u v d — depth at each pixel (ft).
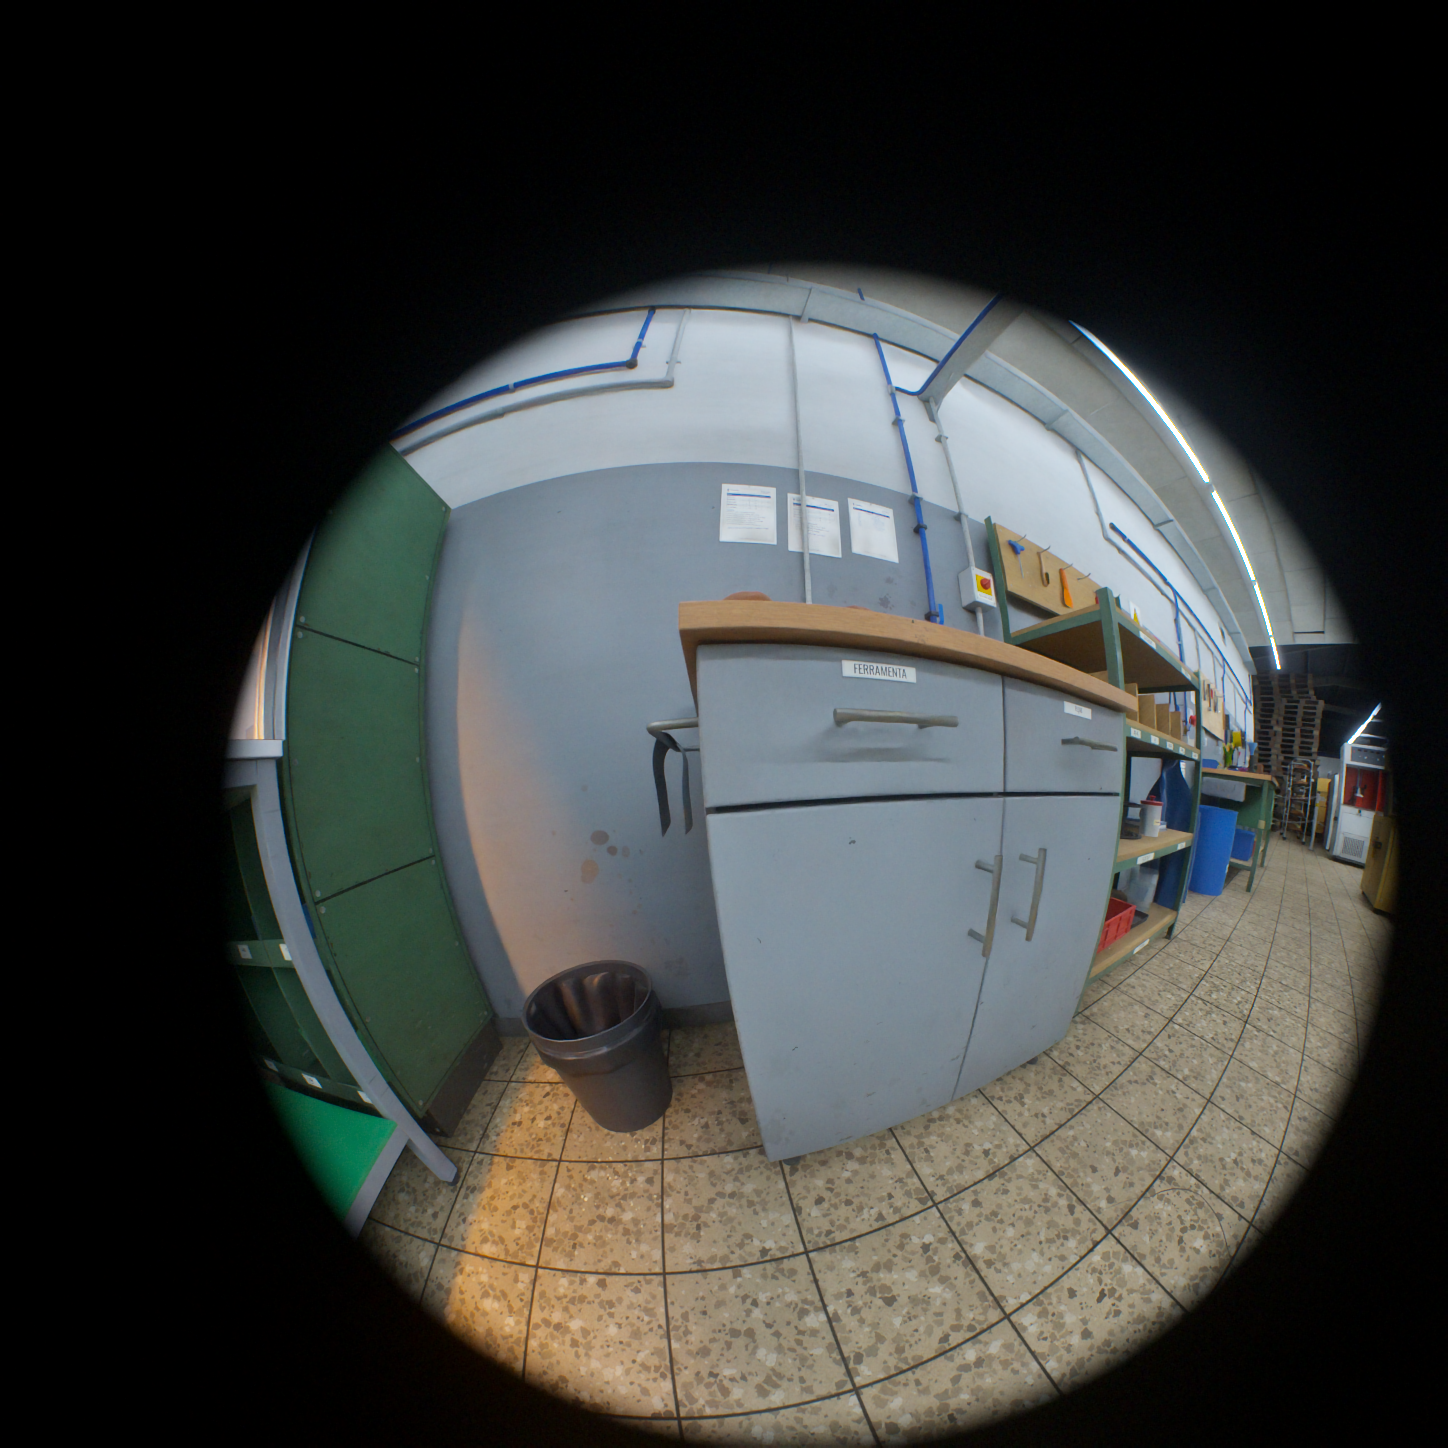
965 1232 1.148
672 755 2.627
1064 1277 0.685
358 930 1.056
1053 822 1.508
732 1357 0.550
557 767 2.361
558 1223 1.069
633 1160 1.672
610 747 2.463
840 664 1.055
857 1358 0.552
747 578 2.410
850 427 2.096
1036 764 1.392
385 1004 1.161
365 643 0.908
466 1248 0.626
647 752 2.563
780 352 1.489
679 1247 1.130
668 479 1.910
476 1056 2.012
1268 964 2.152
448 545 1.383
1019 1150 1.590
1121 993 2.842
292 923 0.492
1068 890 1.675
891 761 1.184
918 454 2.358
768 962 1.230
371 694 1.094
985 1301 0.720
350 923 0.995
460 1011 1.963
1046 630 2.515
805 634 0.952
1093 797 1.587
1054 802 1.482
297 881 0.851
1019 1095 2.042
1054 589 3.040
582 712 2.323
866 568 2.642
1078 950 1.878
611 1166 1.586
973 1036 1.713
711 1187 1.560
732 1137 1.965
